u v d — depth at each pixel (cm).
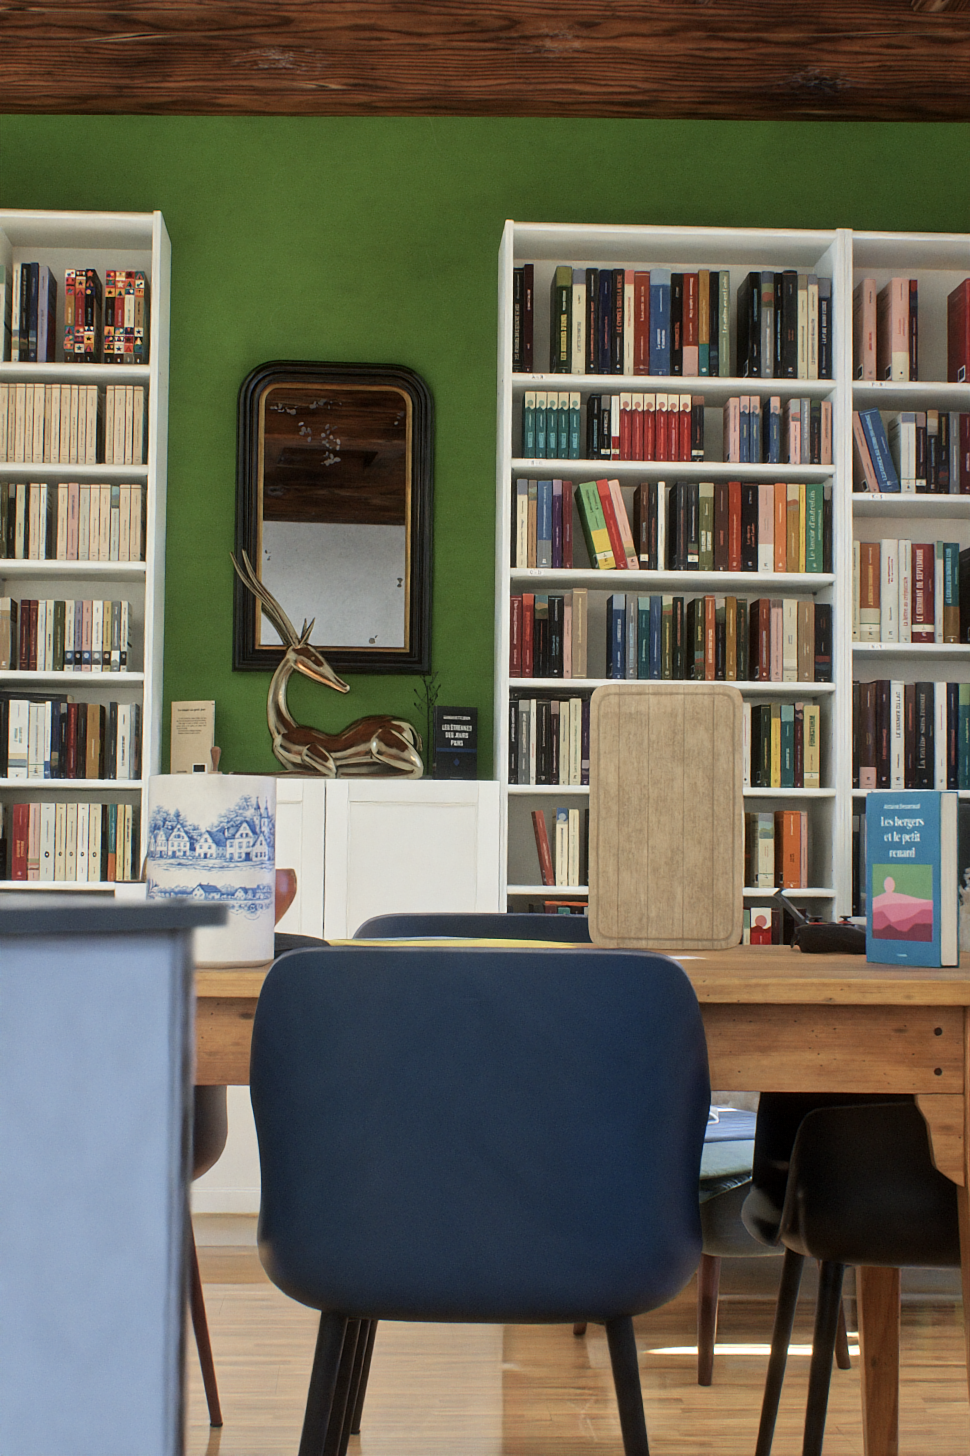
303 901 501.6
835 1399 364.2
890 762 517.0
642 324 518.8
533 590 537.8
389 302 541.1
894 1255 262.4
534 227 516.0
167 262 529.5
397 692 535.6
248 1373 377.9
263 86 530.6
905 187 549.6
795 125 549.1
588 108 541.1
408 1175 227.2
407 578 534.2
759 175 547.8
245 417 531.1
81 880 503.9
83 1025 80.9
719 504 516.7
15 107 535.5
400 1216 227.3
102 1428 81.2
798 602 516.5
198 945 250.5
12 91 529.5
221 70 529.2
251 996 244.2
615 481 516.0
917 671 541.6
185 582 534.4
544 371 541.1
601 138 546.3
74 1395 80.1
